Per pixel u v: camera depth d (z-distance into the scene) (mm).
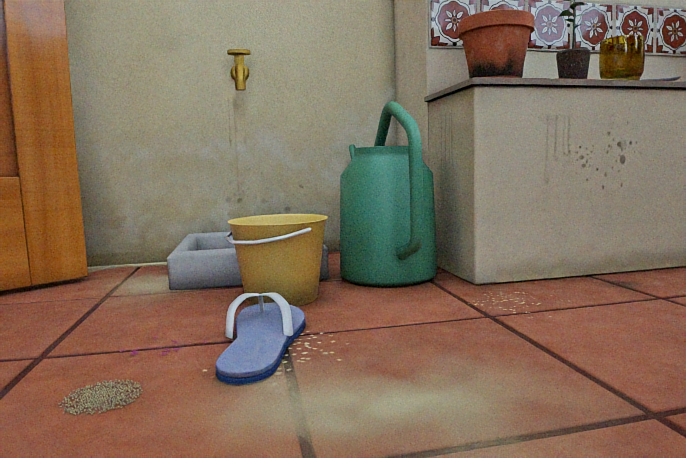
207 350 593
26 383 507
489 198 850
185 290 899
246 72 1172
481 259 861
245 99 1184
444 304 757
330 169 1244
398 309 739
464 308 732
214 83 1165
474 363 528
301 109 1212
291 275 754
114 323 709
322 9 1193
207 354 580
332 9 1198
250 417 428
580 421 400
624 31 1100
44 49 910
